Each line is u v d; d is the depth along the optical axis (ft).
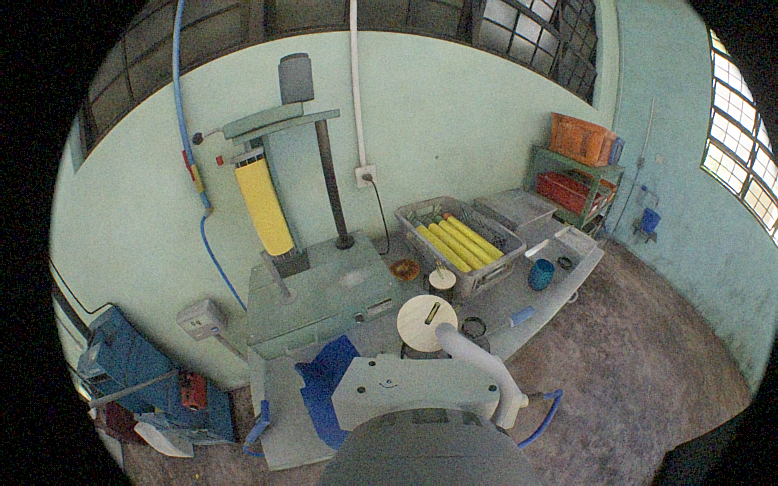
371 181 2.111
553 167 4.424
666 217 4.549
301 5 5.690
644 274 5.492
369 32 1.330
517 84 2.524
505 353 1.559
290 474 1.845
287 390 1.255
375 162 2.315
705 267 2.833
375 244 2.764
